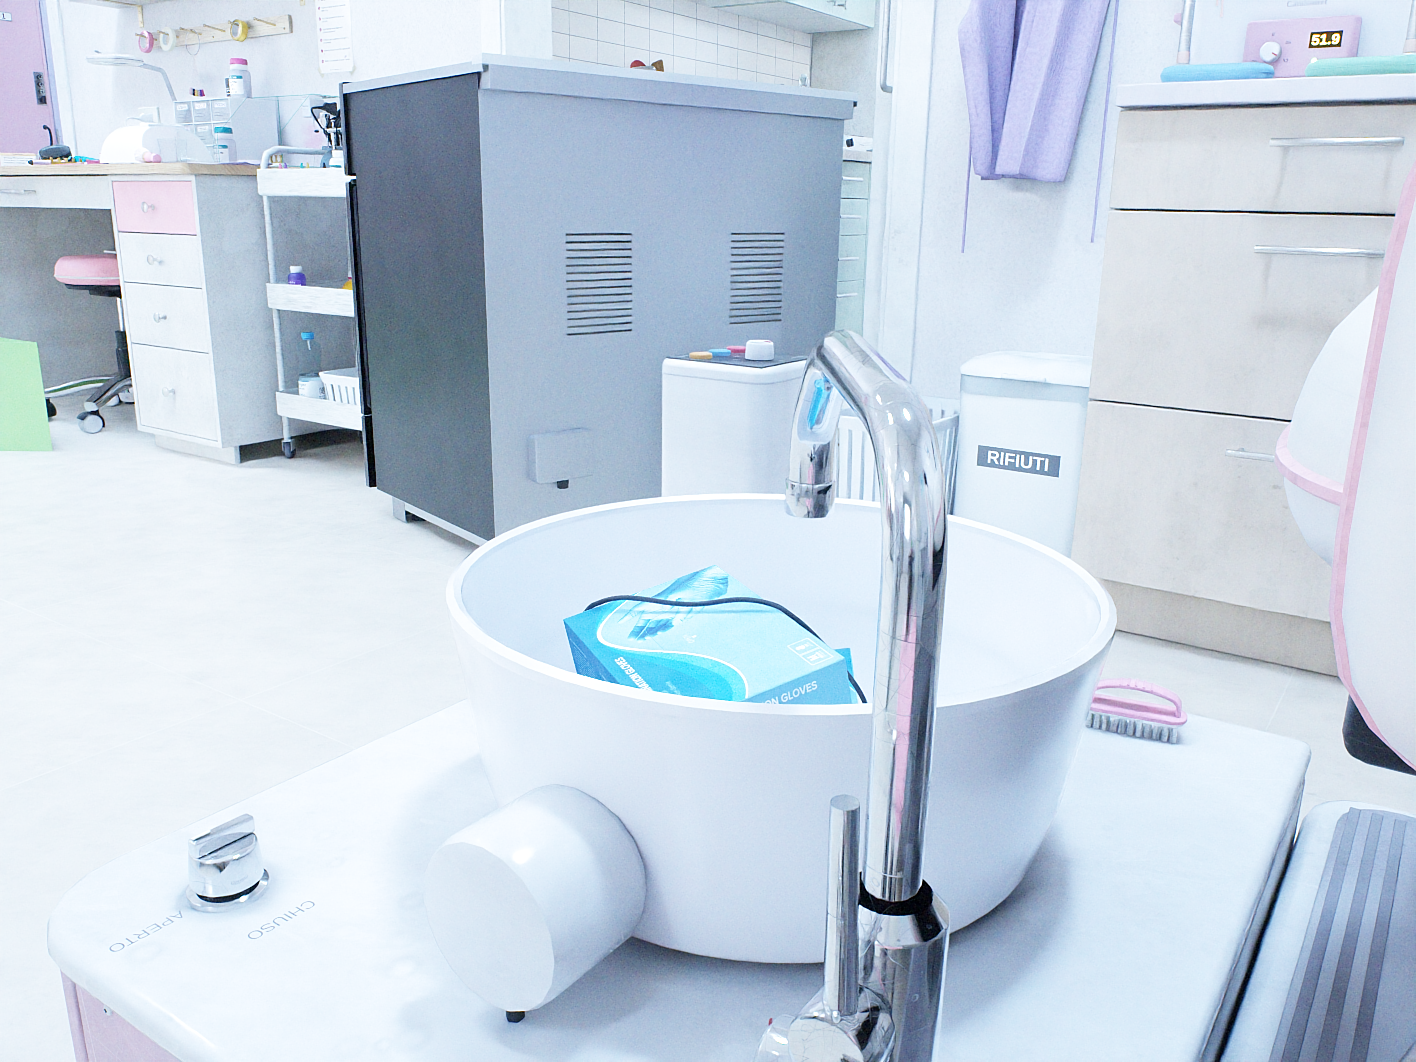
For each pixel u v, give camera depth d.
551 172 2.019
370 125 2.238
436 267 2.119
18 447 3.083
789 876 0.573
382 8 3.046
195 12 3.499
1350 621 0.279
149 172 2.795
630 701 0.548
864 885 0.420
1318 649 1.729
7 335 3.704
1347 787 1.390
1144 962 0.634
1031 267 2.215
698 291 2.291
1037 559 0.800
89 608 1.917
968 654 0.859
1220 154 1.601
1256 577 1.698
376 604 1.963
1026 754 0.592
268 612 1.915
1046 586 0.787
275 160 3.071
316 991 0.598
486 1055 0.555
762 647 0.684
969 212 2.260
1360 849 0.844
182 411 3.000
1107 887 0.704
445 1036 0.568
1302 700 1.640
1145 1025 0.584
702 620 0.731
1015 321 2.256
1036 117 2.027
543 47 2.934
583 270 2.107
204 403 2.933
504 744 0.631
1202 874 0.720
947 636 0.875
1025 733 0.581
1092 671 0.616
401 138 2.143
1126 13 2.019
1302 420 0.368
